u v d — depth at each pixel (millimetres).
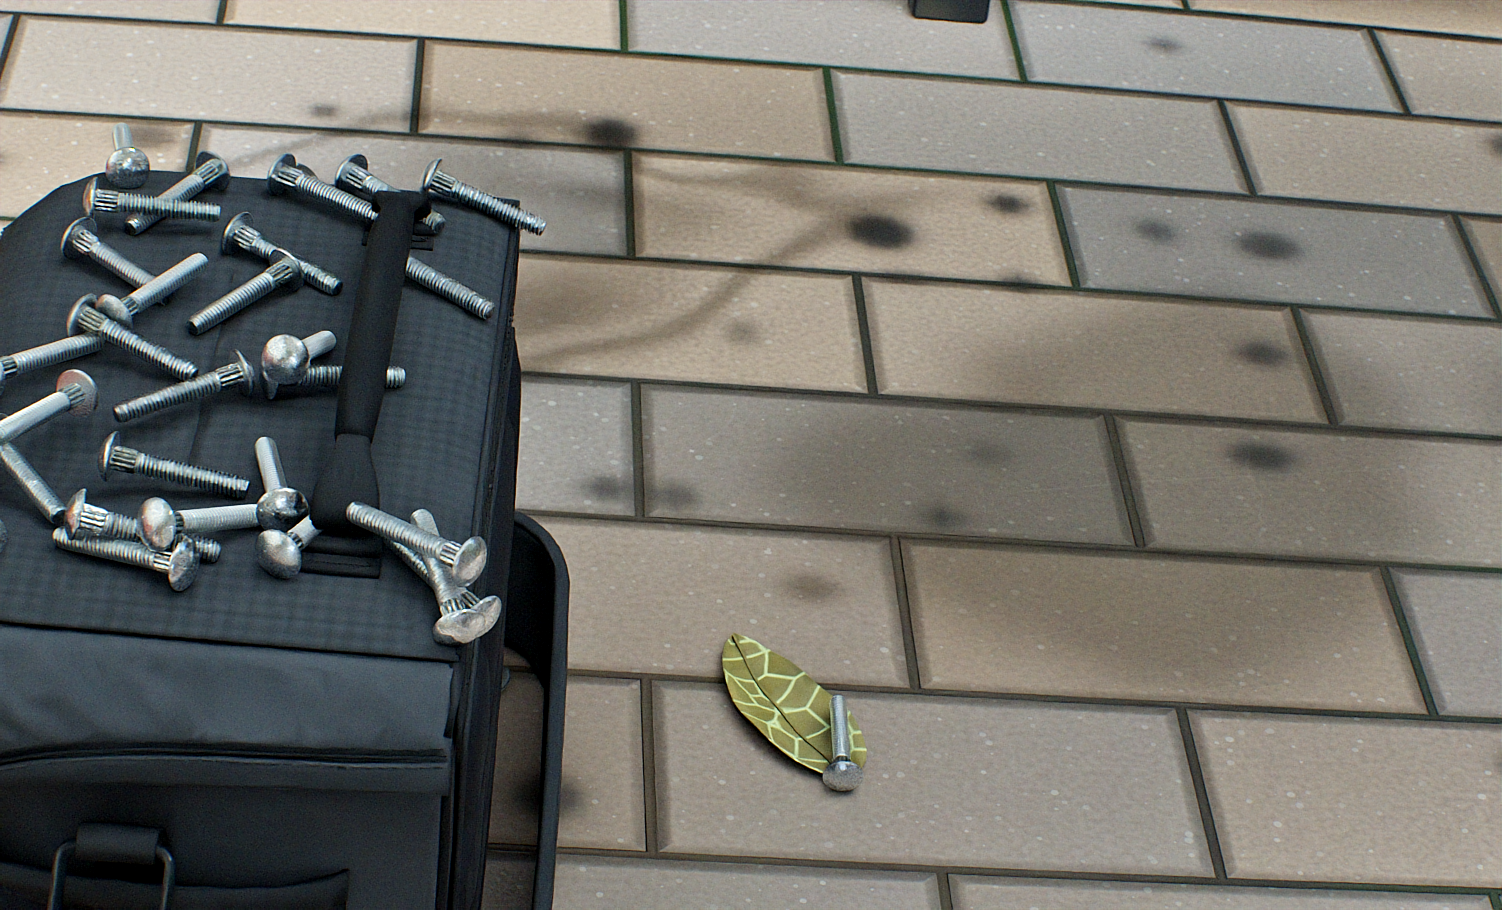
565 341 1427
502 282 1044
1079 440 1408
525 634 1231
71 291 1003
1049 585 1317
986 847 1179
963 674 1262
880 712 1237
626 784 1185
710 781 1192
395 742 877
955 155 1608
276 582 893
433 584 889
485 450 964
